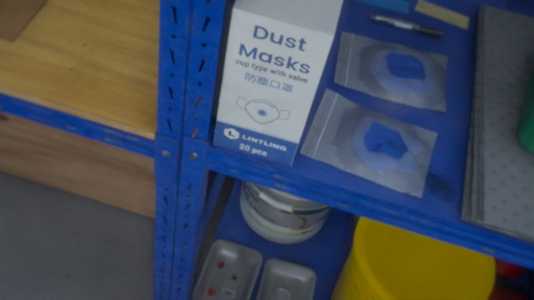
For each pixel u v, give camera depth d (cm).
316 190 100.1
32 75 101.2
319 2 78.4
